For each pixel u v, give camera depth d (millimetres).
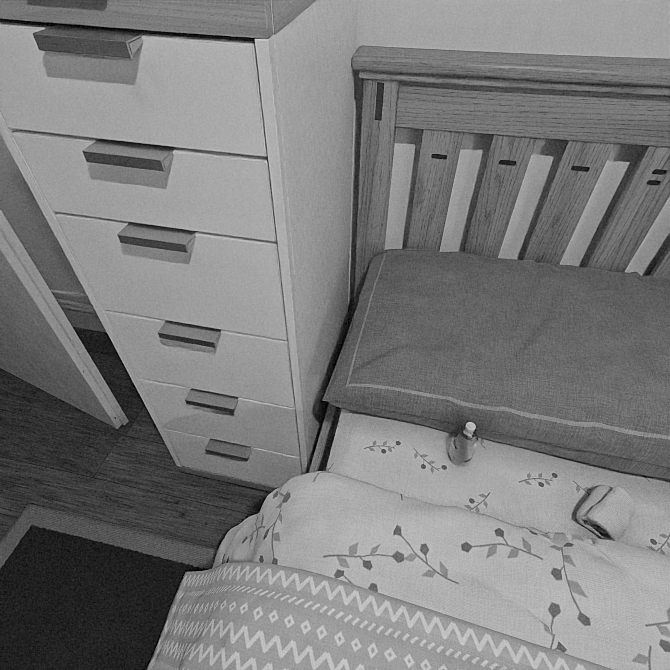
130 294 802
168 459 1416
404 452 811
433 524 641
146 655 1064
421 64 824
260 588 571
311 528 640
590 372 737
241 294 736
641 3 776
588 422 711
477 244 1094
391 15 864
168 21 473
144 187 630
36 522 1276
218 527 1269
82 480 1371
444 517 654
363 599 545
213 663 524
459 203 1095
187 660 552
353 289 1367
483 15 833
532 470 787
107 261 755
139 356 938
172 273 739
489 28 844
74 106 568
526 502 748
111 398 1394
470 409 755
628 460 729
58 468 1399
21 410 1550
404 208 1138
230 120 533
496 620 560
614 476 779
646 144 861
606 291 886
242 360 865
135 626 1104
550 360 767
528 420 735
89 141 602
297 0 522
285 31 504
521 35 841
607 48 827
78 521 1276
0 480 1374
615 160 952
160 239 657
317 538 631
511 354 784
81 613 1124
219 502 1319
